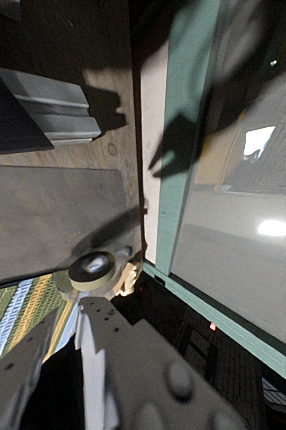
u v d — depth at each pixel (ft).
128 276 0.946
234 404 4.406
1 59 0.254
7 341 0.463
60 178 0.416
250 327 0.772
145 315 7.402
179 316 7.209
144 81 0.577
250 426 3.997
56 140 0.330
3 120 0.203
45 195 0.401
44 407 4.095
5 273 0.394
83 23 0.326
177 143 0.555
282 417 12.328
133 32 0.490
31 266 0.447
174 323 6.946
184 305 7.929
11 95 0.200
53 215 0.442
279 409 12.280
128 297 7.881
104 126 0.467
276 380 10.643
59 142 0.343
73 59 0.336
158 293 8.825
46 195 0.403
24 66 0.279
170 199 0.735
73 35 0.320
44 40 0.287
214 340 6.170
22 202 0.362
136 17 0.450
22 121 0.219
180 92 0.462
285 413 11.722
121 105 0.489
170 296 8.571
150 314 7.450
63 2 0.288
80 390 4.223
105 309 0.187
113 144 0.524
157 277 1.377
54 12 0.284
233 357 5.565
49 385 4.270
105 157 0.517
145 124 0.675
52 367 4.575
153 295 8.681
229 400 4.488
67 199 0.459
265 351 0.722
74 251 0.569
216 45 0.371
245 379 4.947
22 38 0.264
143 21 0.457
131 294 8.143
